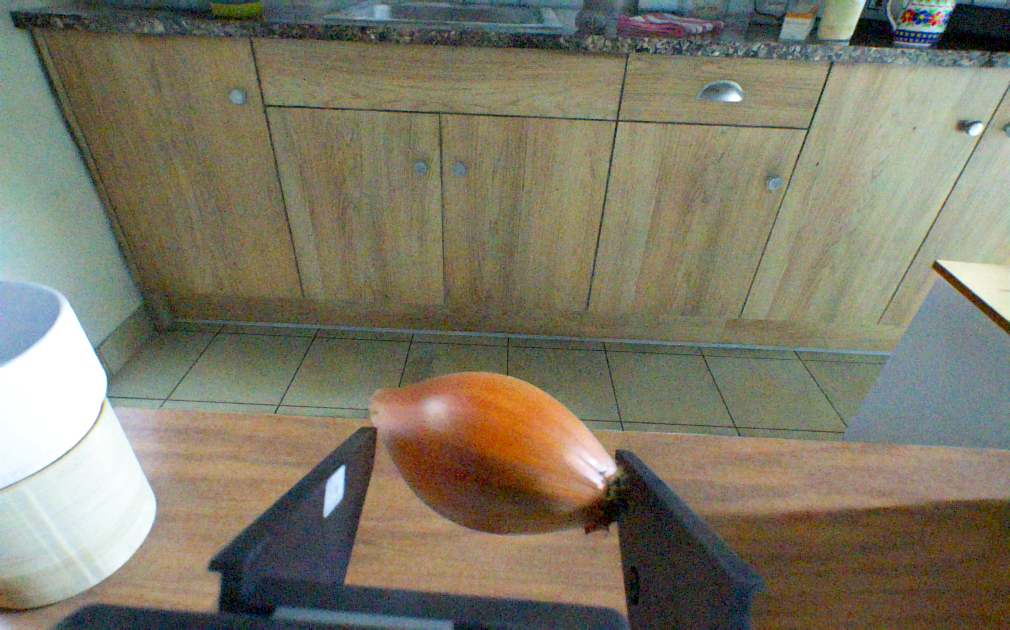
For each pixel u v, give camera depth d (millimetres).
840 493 293
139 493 250
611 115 1217
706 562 85
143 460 296
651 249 1410
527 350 1620
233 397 1414
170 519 267
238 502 276
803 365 1605
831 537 271
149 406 1376
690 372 1560
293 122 1251
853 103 1185
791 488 295
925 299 966
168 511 270
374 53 1160
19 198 1168
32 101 1189
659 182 1304
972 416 842
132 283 1538
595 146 1259
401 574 247
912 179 1278
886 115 1197
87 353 212
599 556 258
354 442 130
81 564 226
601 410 1419
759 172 1281
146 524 255
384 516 272
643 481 121
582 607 75
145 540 257
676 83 1173
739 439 324
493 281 1483
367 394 1439
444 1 1587
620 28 1207
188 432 314
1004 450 323
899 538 271
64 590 227
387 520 270
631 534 127
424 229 1399
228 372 1494
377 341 1633
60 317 199
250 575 70
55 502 207
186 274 1505
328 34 1106
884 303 1481
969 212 1321
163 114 1251
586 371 1548
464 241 1415
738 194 1314
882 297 1470
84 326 1368
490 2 1585
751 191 1309
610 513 123
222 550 71
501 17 1493
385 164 1302
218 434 313
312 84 1201
